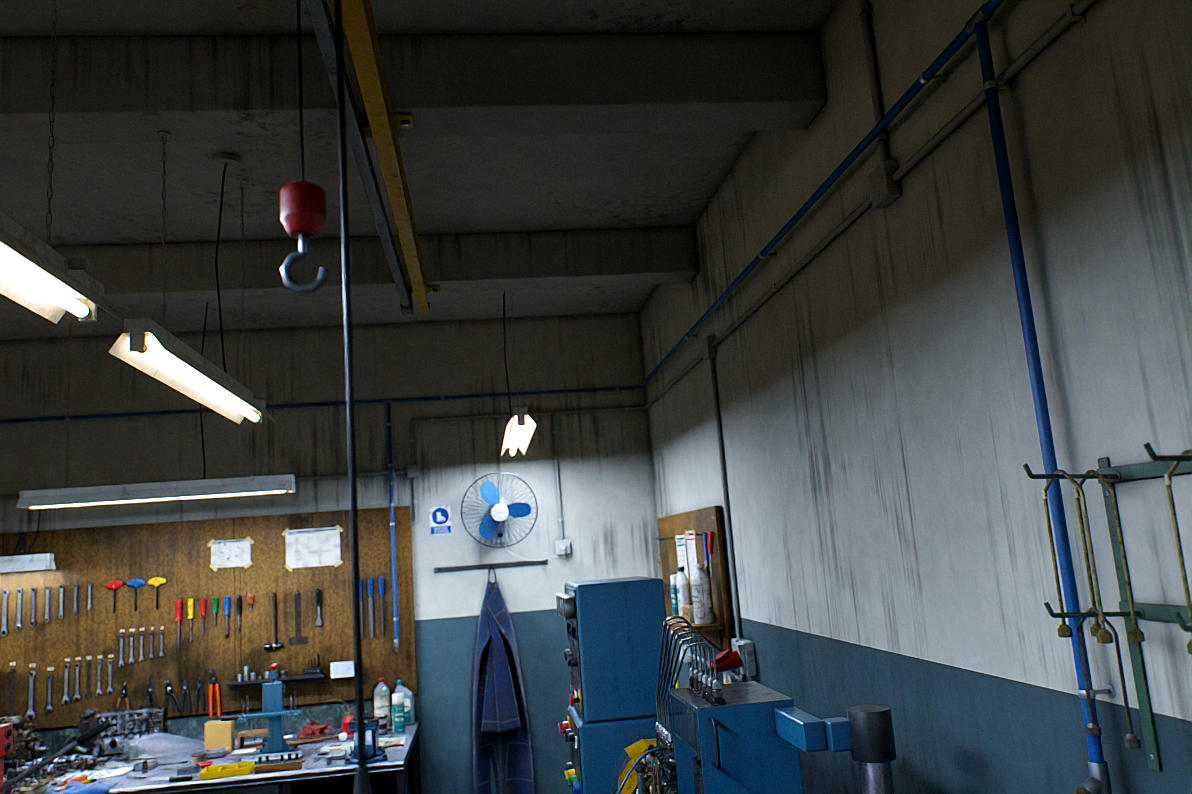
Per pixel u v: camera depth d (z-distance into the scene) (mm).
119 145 3046
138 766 4357
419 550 5332
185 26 2419
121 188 3378
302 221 1145
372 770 4133
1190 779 1401
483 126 2627
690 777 2386
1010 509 1838
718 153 3464
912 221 2176
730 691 2312
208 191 3461
